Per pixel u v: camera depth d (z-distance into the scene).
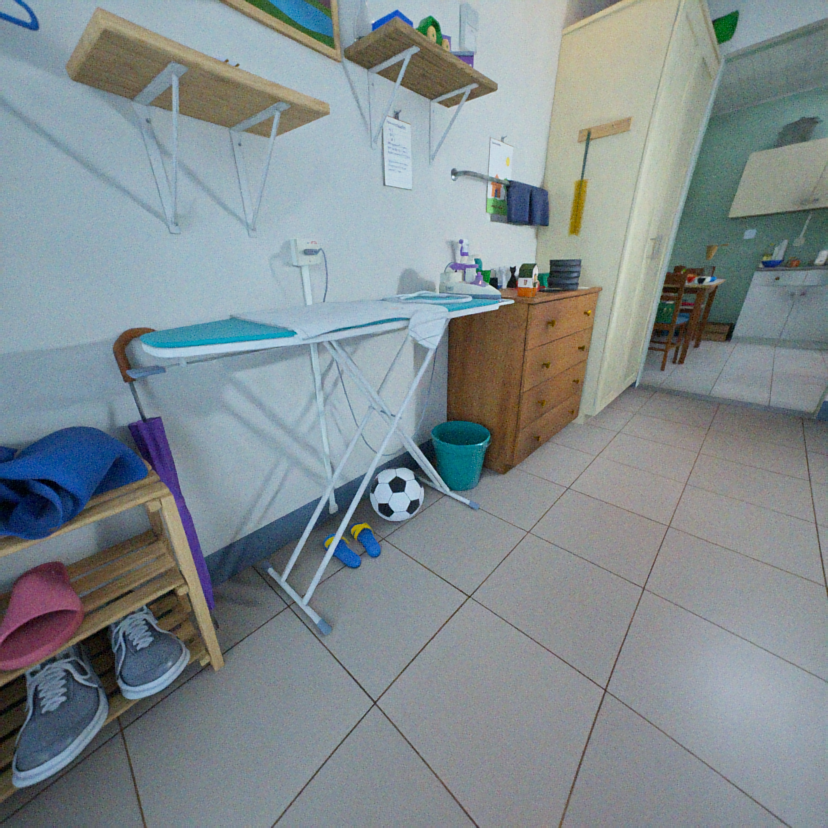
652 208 2.115
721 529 1.452
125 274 0.847
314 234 1.159
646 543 1.379
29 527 0.660
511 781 0.765
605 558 1.311
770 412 2.535
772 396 2.821
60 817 0.751
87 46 0.628
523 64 1.713
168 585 0.831
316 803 0.740
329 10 1.033
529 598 1.157
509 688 0.918
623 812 0.734
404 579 1.231
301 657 0.991
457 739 0.825
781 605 1.150
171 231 0.886
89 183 0.777
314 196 1.128
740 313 4.452
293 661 0.982
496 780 0.766
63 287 0.783
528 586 1.200
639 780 0.774
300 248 1.097
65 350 0.808
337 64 1.087
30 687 0.800
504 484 1.748
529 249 2.180
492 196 1.777
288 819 0.724
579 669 0.960
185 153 0.876
